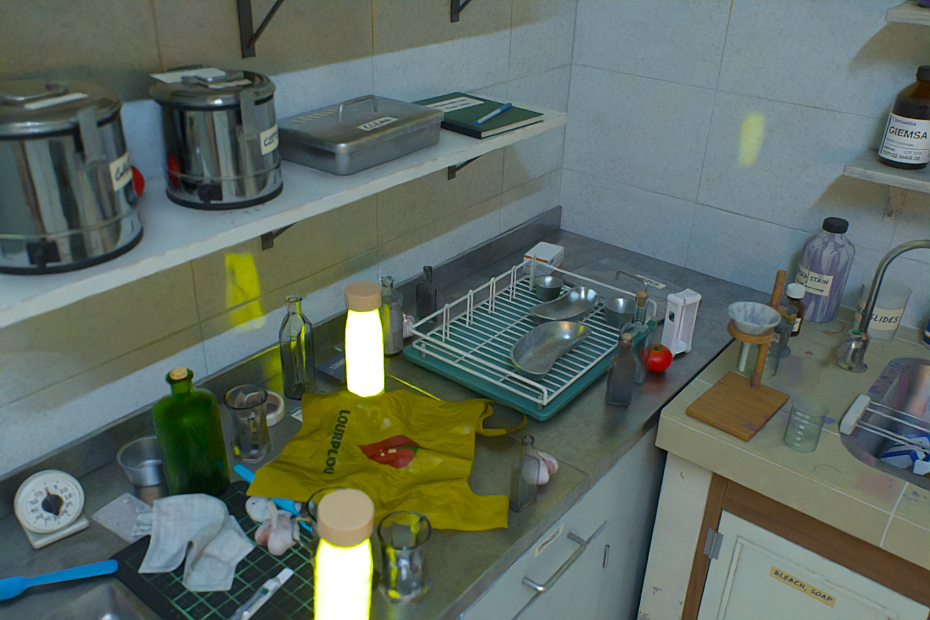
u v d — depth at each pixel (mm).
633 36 1791
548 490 1205
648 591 1601
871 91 1533
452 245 1775
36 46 978
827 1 1526
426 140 1295
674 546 1516
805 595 1371
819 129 1615
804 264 1675
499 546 1103
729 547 1435
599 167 1965
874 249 1631
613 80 1859
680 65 1747
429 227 1690
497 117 1429
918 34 1454
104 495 1171
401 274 1668
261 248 1352
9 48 956
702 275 1870
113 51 1052
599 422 1358
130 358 1222
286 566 1057
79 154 837
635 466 1473
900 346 1569
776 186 1710
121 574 1039
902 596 1260
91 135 832
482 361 1392
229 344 1365
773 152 1688
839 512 1219
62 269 875
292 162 1226
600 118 1915
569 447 1297
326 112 1278
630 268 1859
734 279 1846
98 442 1207
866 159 1498
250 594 1016
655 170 1873
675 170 1842
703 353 1564
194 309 1285
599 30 1837
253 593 1017
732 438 1297
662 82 1786
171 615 985
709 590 1500
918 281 1601
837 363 1503
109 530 1110
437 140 1320
